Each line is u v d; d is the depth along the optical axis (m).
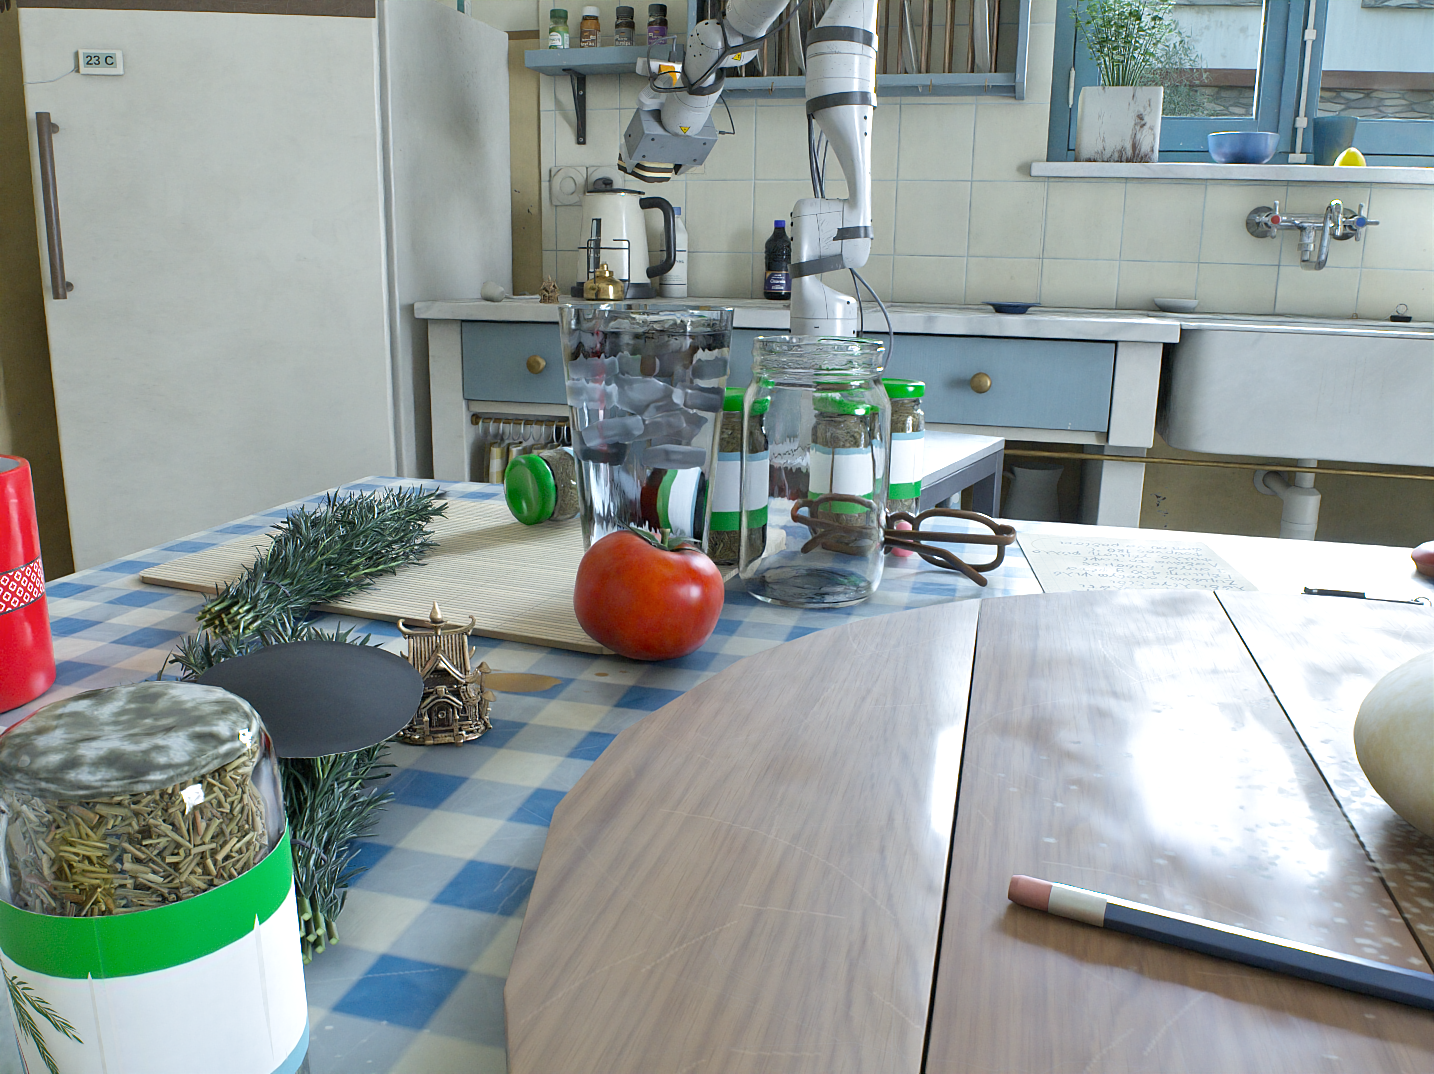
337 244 1.951
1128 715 0.392
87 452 1.936
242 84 1.855
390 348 2.028
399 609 0.557
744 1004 0.235
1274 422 1.704
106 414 1.929
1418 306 2.123
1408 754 0.287
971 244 2.315
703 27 1.662
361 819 0.342
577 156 2.487
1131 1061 0.218
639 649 0.479
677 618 0.476
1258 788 0.336
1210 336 1.698
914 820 0.316
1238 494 2.298
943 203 2.311
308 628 0.444
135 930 0.168
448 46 2.145
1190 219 2.196
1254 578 0.653
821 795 0.330
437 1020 0.261
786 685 0.416
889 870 0.289
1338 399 1.671
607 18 2.400
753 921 0.266
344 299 1.975
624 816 0.316
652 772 0.343
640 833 0.306
